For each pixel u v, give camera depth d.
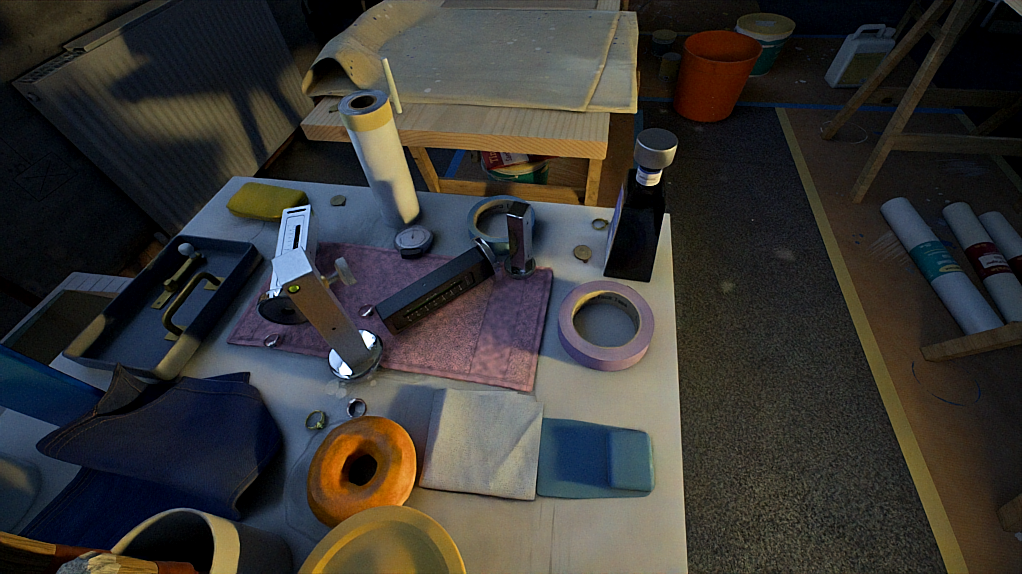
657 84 2.290
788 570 0.924
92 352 0.489
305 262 0.336
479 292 0.514
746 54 1.960
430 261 0.550
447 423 0.409
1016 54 2.273
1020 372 1.174
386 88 0.827
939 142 1.455
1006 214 1.546
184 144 1.463
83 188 1.280
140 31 1.288
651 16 2.879
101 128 1.217
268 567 0.314
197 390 0.448
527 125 0.730
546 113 0.751
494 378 0.442
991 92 1.592
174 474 0.352
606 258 0.507
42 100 1.102
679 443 0.394
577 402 0.425
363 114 0.455
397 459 0.364
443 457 0.388
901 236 1.463
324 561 0.275
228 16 1.580
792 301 1.363
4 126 1.092
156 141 1.374
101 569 0.185
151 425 0.400
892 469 1.039
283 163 2.021
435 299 0.478
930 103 1.661
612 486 0.364
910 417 1.114
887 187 1.674
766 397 1.169
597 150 0.702
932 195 1.630
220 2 1.536
